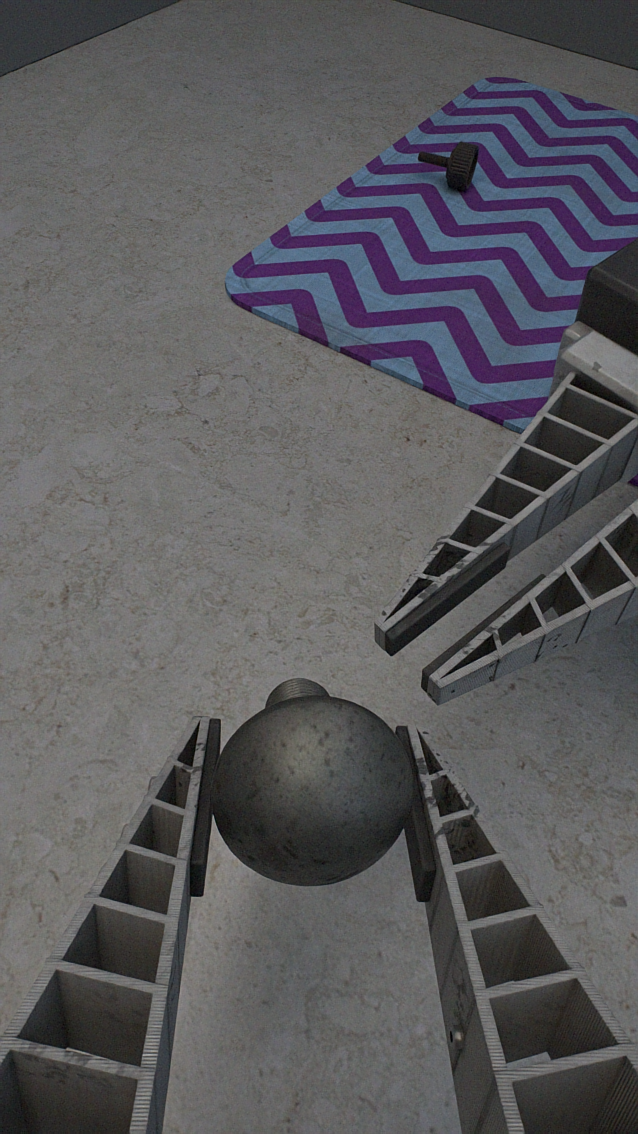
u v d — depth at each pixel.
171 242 0.386
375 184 0.426
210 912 0.199
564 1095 0.084
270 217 0.406
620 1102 0.084
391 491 0.292
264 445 0.303
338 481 0.294
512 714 0.238
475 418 0.320
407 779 0.114
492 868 0.109
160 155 0.440
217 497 0.285
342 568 0.269
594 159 0.459
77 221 0.393
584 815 0.220
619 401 0.160
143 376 0.324
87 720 0.229
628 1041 0.084
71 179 0.418
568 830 0.217
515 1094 0.081
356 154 0.454
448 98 0.508
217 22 0.565
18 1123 0.084
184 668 0.242
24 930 0.194
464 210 0.415
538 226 0.409
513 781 0.225
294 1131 0.173
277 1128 0.173
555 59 0.558
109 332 0.340
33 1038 0.084
